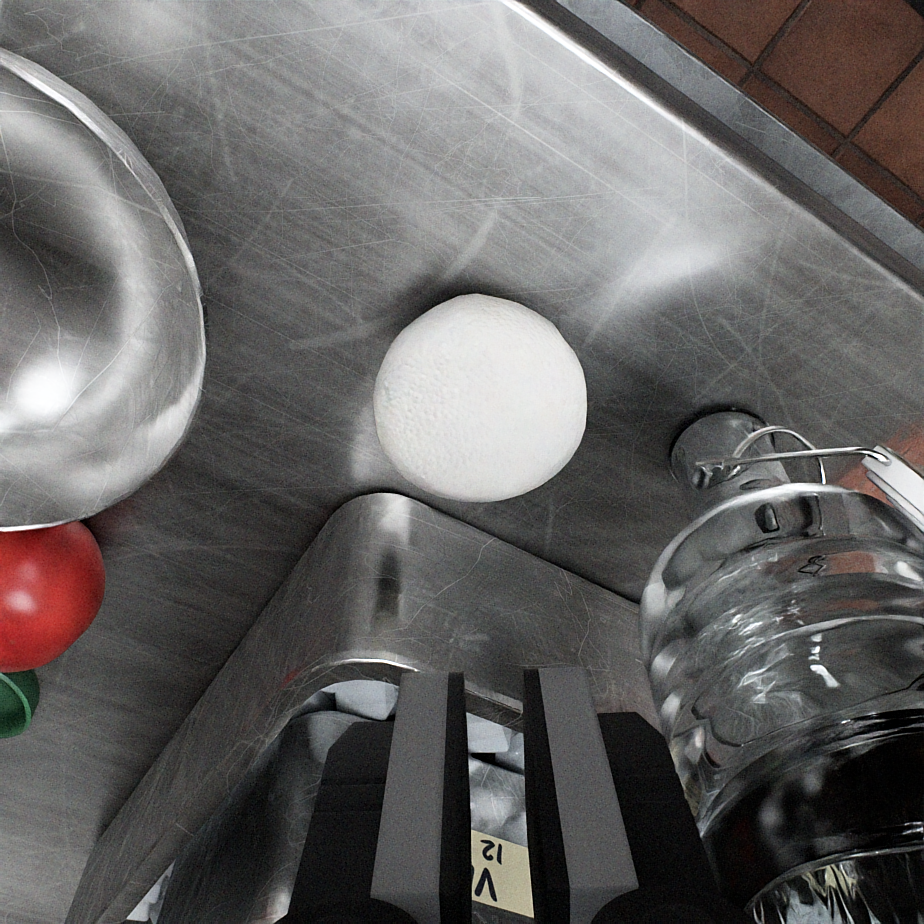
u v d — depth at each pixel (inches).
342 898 2.64
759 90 44.57
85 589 13.33
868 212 40.17
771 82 44.36
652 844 3.11
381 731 3.85
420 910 2.73
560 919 2.74
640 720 3.85
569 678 3.89
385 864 2.83
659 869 2.99
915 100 45.06
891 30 43.06
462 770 3.32
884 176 47.35
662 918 2.44
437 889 2.72
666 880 2.94
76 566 13.19
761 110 37.39
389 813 3.07
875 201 39.88
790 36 43.11
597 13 34.99
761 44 43.29
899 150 46.56
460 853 2.87
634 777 3.48
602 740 3.44
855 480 14.43
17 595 12.66
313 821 3.30
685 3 42.11
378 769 3.59
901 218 40.38
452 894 2.71
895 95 44.89
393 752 3.42
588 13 34.98
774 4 42.24
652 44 35.73
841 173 39.08
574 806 3.07
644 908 2.56
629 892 2.62
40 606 12.82
